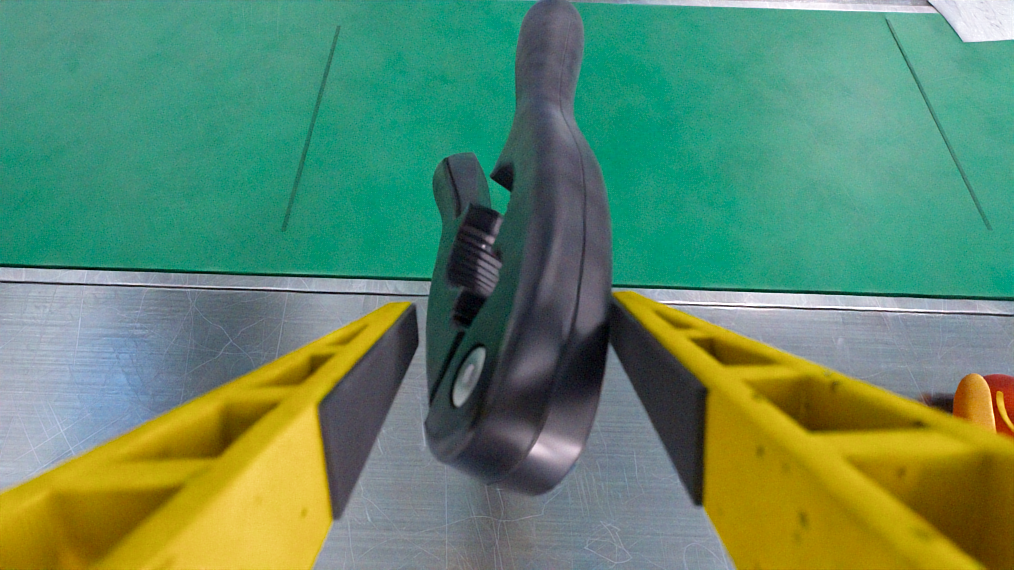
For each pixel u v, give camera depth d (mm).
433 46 466
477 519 288
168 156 403
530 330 74
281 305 347
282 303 348
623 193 392
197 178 393
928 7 503
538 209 90
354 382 59
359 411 60
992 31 485
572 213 90
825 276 361
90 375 323
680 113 432
